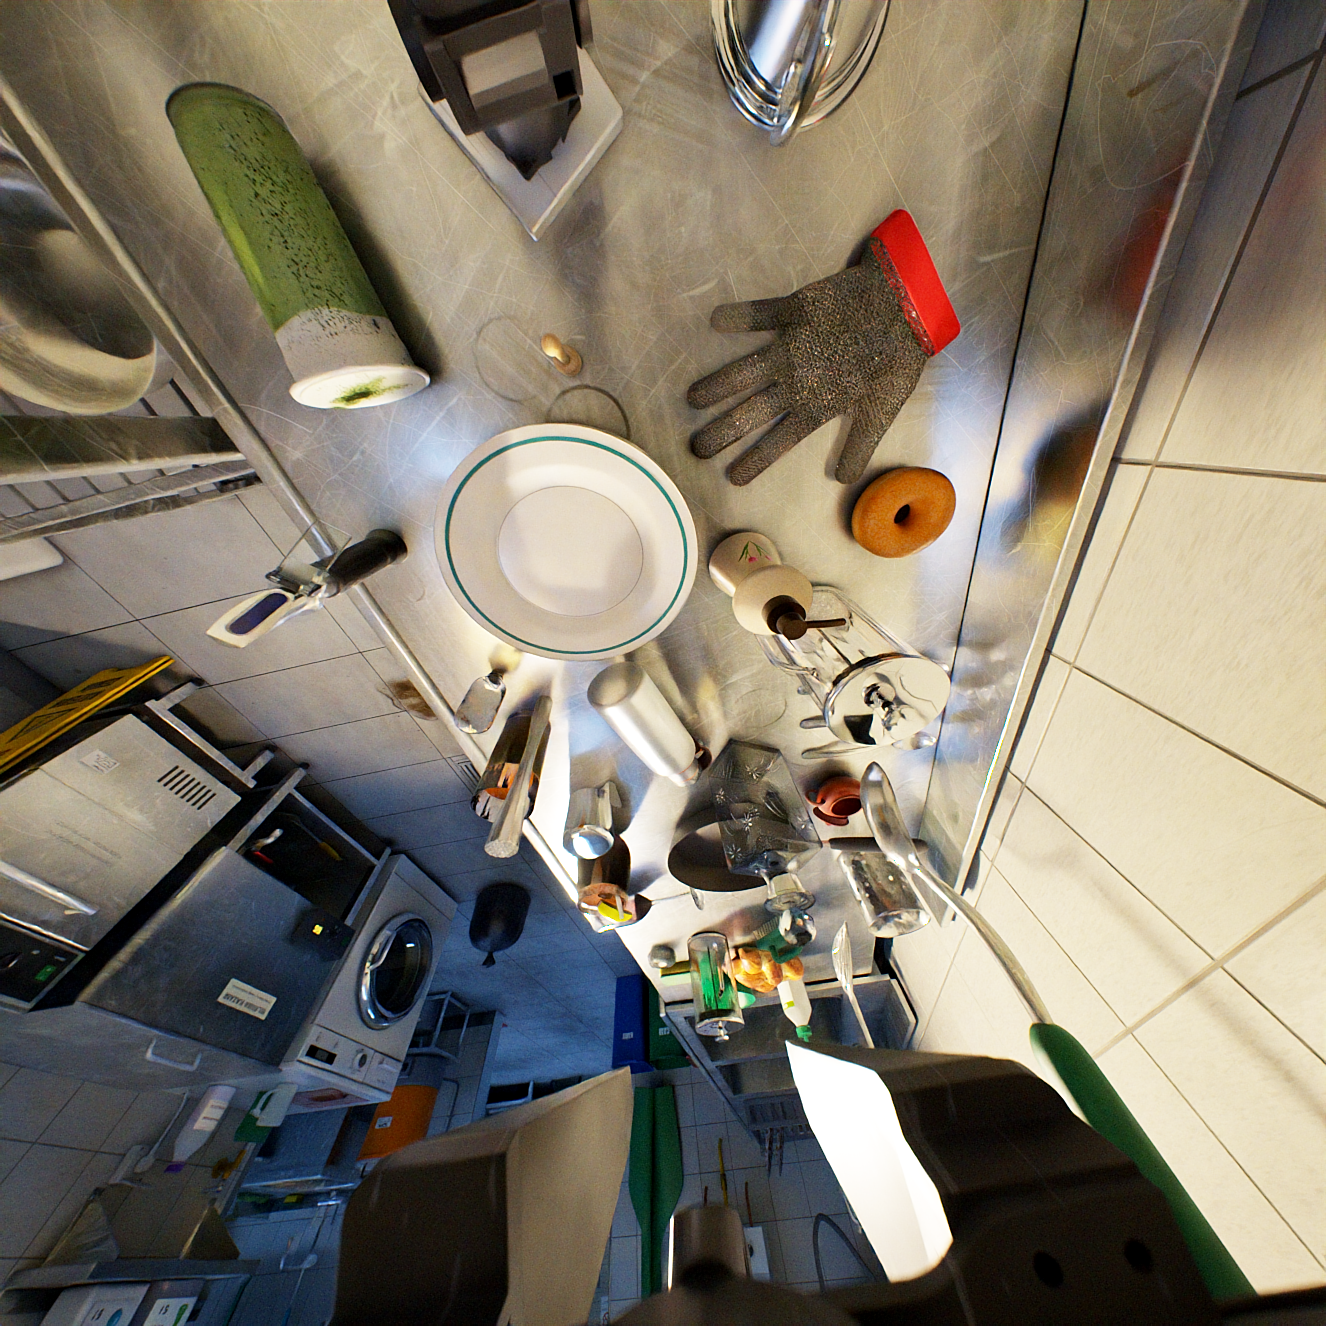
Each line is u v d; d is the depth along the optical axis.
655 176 0.292
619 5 0.251
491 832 0.361
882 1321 0.054
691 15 0.255
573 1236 0.085
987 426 0.393
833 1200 2.327
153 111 0.264
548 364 0.348
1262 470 0.254
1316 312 0.220
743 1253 0.056
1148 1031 0.428
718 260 0.318
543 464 0.329
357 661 1.500
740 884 0.777
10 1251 1.154
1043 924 0.545
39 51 0.249
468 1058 3.240
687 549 0.371
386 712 1.638
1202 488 0.282
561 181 0.278
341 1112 2.652
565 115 0.253
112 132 0.268
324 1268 2.514
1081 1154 0.062
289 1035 1.439
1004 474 0.403
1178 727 0.332
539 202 0.283
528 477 0.337
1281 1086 0.323
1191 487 0.288
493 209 0.296
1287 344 0.232
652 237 0.309
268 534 1.237
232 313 0.319
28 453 0.253
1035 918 0.556
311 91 0.263
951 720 0.588
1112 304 0.285
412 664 0.498
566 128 0.262
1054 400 0.339
